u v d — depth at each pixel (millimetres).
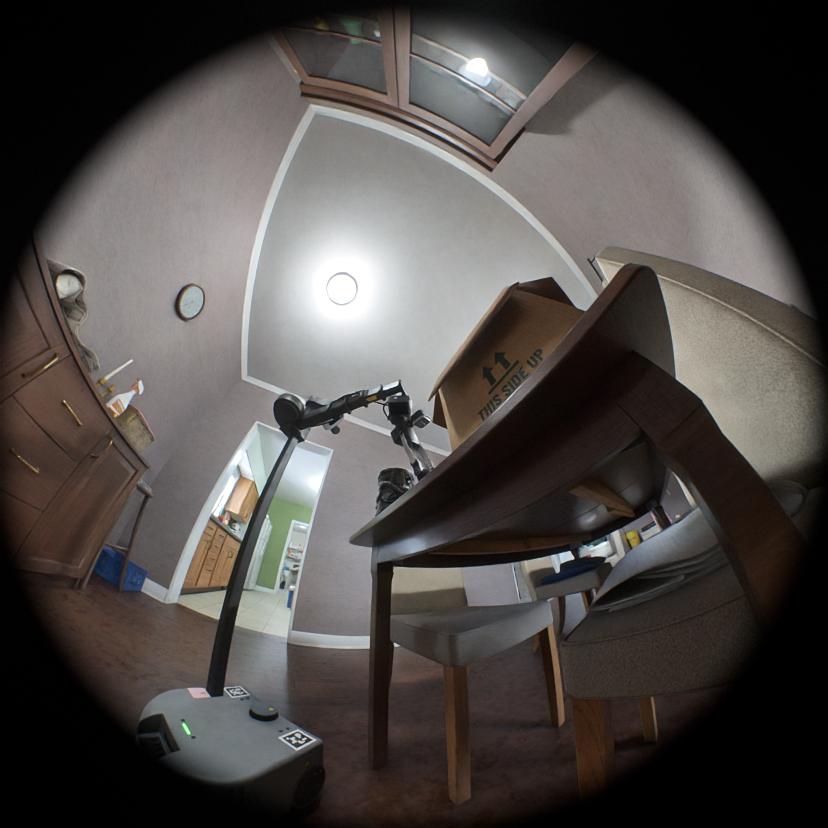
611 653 67
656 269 128
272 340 1951
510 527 521
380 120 467
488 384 316
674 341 185
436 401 500
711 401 140
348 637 1035
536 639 667
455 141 388
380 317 1871
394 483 551
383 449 2768
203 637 397
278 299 1629
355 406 699
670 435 85
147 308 509
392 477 566
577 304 1592
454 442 352
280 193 871
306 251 1332
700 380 156
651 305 94
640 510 773
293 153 605
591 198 454
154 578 517
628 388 132
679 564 83
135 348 532
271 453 3264
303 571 1290
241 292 1397
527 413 200
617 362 145
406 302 1766
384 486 558
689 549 87
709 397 143
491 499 266
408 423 615
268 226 1077
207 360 1367
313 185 884
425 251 1411
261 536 3204
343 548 1615
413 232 1284
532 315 258
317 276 1523
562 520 558
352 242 1327
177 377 1030
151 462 881
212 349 1380
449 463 275
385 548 508
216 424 1648
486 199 1012
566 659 101
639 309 101
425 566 613
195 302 886
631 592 133
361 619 1206
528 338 255
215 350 1433
